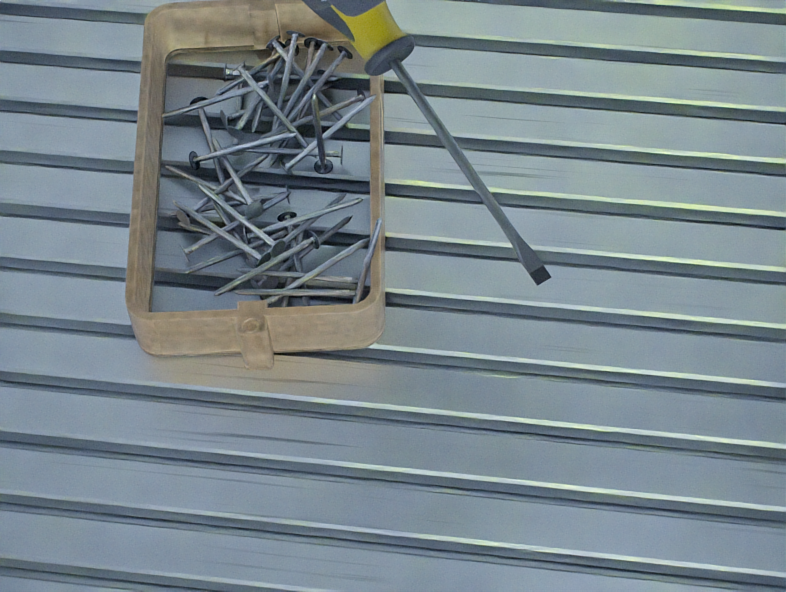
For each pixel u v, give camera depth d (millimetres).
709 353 992
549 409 981
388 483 979
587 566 950
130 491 972
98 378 1006
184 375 1003
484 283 1020
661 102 1074
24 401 1001
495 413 982
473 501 958
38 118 1092
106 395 1014
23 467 982
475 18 1109
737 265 1018
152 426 989
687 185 1044
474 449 972
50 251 1046
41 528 964
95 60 1115
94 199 1062
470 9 1113
